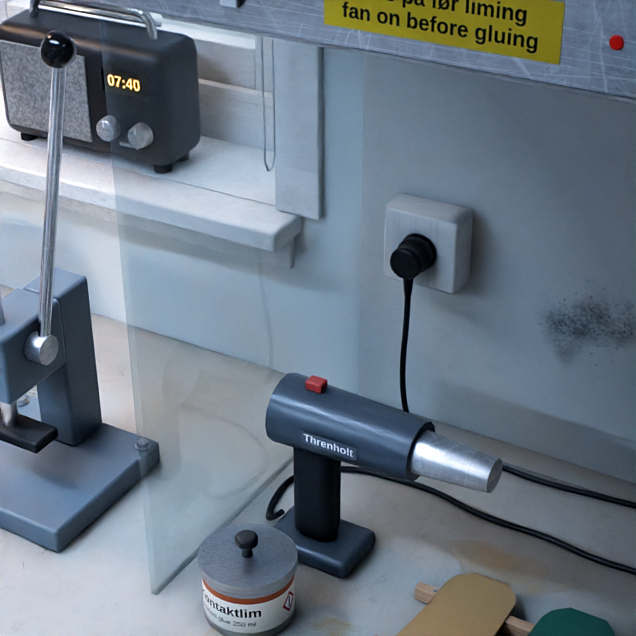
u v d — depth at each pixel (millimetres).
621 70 916
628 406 1563
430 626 1430
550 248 1519
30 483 1646
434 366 1691
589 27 913
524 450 1669
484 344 1633
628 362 1535
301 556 1535
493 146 1497
